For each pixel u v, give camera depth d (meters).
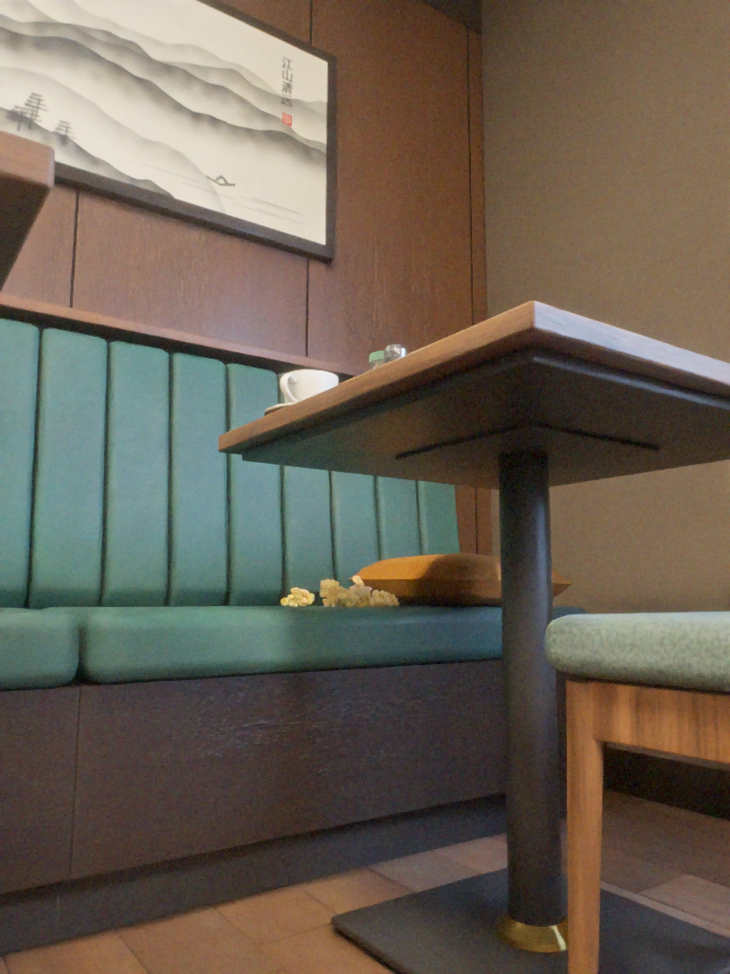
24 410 1.473
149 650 1.093
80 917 1.077
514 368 0.722
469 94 2.494
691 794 1.711
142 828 1.083
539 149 2.285
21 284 1.611
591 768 0.744
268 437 1.114
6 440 1.442
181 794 1.120
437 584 1.544
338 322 2.077
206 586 1.609
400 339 2.198
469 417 0.919
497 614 1.501
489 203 2.456
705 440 1.052
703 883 1.278
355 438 1.043
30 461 1.462
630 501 1.911
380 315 2.166
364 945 1.020
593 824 0.739
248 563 1.677
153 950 1.032
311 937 1.074
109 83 1.747
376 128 2.240
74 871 1.025
